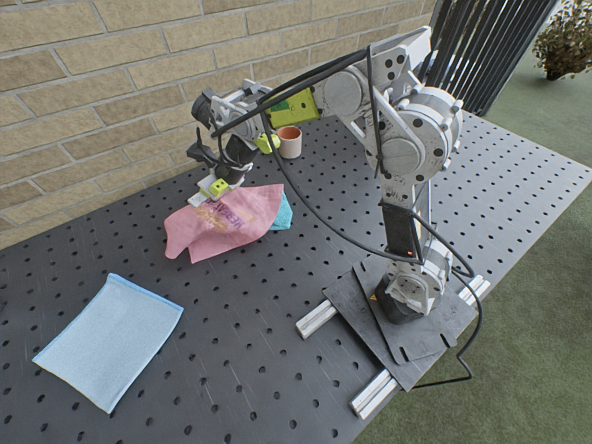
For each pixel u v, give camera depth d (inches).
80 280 23.43
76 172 29.17
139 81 26.80
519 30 65.98
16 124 23.65
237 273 23.75
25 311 21.73
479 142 35.76
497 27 60.11
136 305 21.47
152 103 28.87
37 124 24.48
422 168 10.10
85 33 22.27
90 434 16.76
